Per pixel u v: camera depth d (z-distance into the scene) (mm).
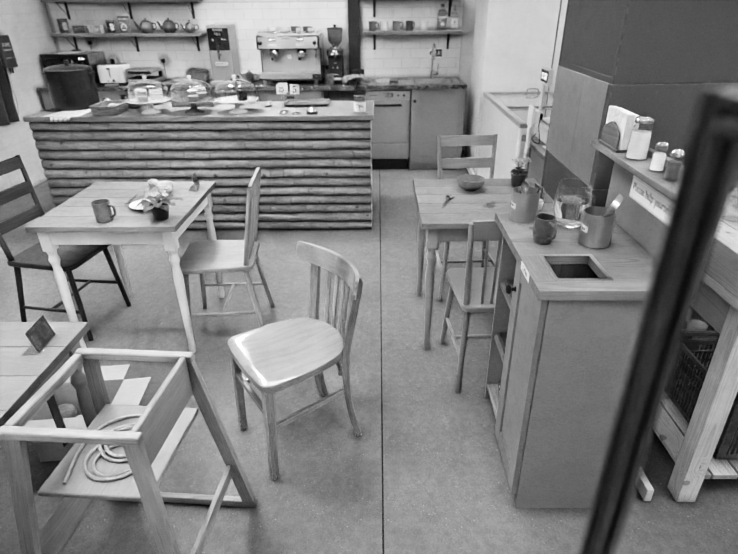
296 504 1975
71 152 4085
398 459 2162
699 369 2043
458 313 3165
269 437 1970
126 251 4011
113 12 5691
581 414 1743
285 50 5508
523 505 1946
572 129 2758
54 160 4127
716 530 1867
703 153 293
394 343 2894
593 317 1571
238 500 1956
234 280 3573
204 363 2753
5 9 5070
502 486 2038
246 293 3412
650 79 2278
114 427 1599
